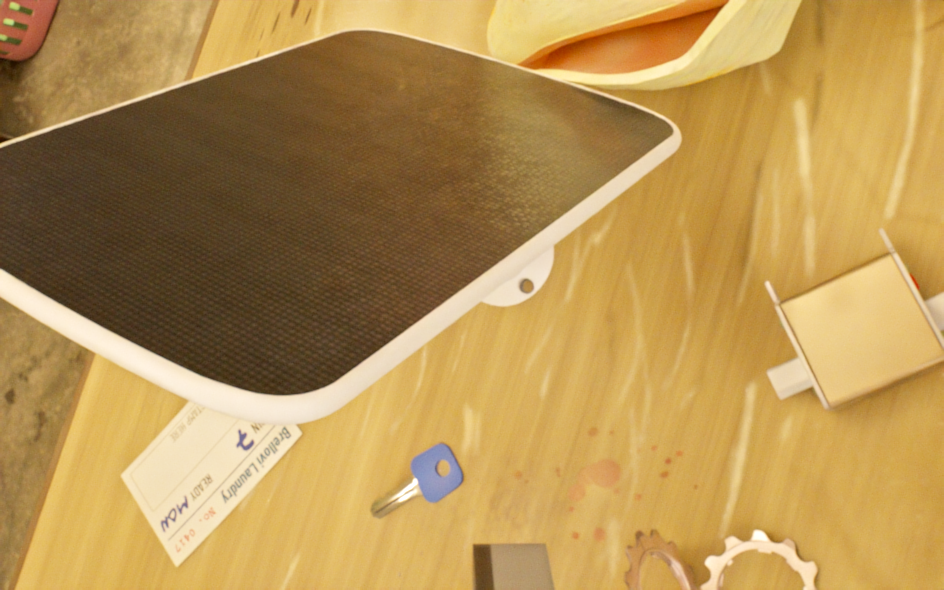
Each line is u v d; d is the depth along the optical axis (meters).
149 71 1.873
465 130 0.397
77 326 0.264
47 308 0.269
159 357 0.253
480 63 0.467
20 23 1.942
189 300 0.277
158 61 1.869
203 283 0.286
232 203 0.328
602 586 0.457
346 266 0.300
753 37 0.428
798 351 0.418
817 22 0.472
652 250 0.481
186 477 0.561
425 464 0.503
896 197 0.441
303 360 0.258
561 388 0.485
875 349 0.405
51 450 1.776
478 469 0.493
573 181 0.365
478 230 0.327
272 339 0.265
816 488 0.429
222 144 0.367
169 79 1.848
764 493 0.437
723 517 0.442
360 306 0.282
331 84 0.427
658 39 0.488
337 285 0.291
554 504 0.474
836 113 0.460
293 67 0.441
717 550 0.440
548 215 0.340
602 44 0.494
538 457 0.482
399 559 0.500
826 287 0.418
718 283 0.465
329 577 0.513
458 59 0.469
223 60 0.616
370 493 0.514
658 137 0.407
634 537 0.456
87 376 0.607
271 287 0.287
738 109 0.479
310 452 0.534
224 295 0.281
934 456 0.413
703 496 0.448
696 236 0.474
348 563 0.511
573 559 0.465
